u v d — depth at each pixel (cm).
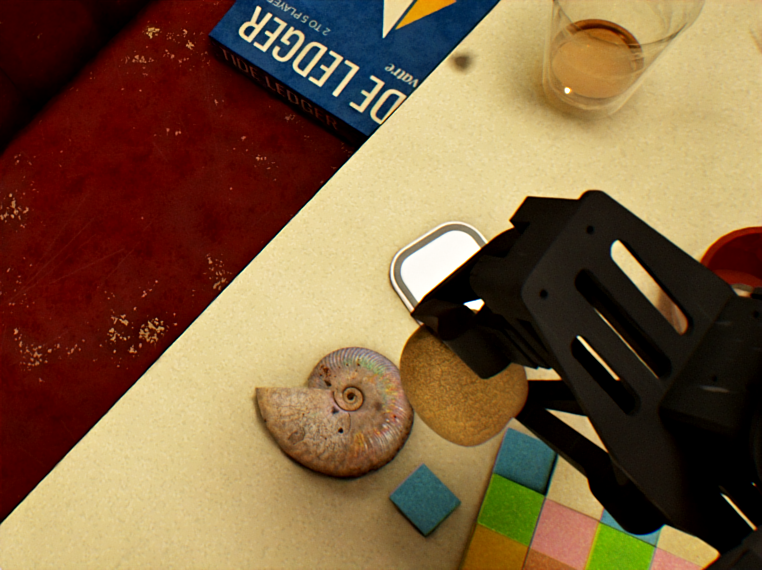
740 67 73.5
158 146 114.0
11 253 112.9
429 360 38.4
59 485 72.6
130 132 115.5
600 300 31.5
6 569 71.2
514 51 77.7
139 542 70.0
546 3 78.6
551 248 29.2
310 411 68.2
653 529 35.1
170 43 118.8
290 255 75.4
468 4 105.8
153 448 72.2
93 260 110.5
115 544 70.3
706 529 30.7
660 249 30.5
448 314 34.6
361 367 69.5
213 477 70.5
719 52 74.2
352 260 74.3
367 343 71.8
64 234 112.4
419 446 68.4
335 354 70.4
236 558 68.2
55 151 116.6
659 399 30.3
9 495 102.7
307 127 111.0
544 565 62.6
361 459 67.3
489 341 33.0
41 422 104.9
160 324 106.1
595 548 62.3
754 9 74.9
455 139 76.1
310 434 67.9
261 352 73.1
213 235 108.6
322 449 67.6
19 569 71.0
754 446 26.9
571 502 63.4
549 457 65.6
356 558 66.6
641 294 30.2
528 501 64.1
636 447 29.9
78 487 72.3
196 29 118.7
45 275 111.0
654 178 71.8
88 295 109.1
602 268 29.7
